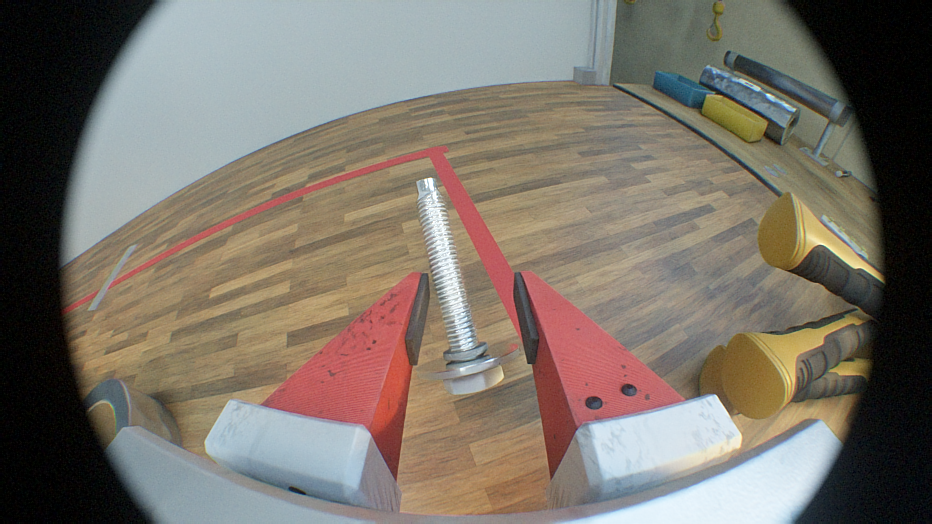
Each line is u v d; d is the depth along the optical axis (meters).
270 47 0.340
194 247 0.280
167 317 0.207
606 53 0.503
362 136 0.412
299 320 0.203
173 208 0.372
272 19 0.306
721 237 0.231
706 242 0.228
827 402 0.108
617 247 0.231
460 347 0.087
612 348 0.057
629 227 0.246
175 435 0.125
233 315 0.207
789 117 0.390
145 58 0.229
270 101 0.410
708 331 0.171
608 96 0.500
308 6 0.317
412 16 0.395
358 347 0.059
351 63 0.424
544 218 0.258
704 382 0.140
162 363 0.171
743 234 0.232
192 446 0.128
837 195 0.321
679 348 0.167
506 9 0.424
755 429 0.117
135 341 0.185
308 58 0.386
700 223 0.246
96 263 0.302
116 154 0.295
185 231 0.310
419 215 0.094
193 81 0.308
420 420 0.155
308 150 0.408
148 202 0.397
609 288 0.205
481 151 0.344
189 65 0.285
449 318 0.088
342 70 0.427
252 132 0.434
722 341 0.164
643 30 1.018
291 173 0.362
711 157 0.341
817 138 0.491
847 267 0.077
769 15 0.451
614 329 0.183
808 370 0.075
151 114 0.297
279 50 0.352
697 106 0.552
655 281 0.205
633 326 0.183
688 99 0.543
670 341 0.171
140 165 0.341
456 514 0.118
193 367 0.172
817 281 0.090
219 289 0.229
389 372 0.053
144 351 0.178
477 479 0.131
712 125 0.485
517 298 0.090
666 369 0.159
